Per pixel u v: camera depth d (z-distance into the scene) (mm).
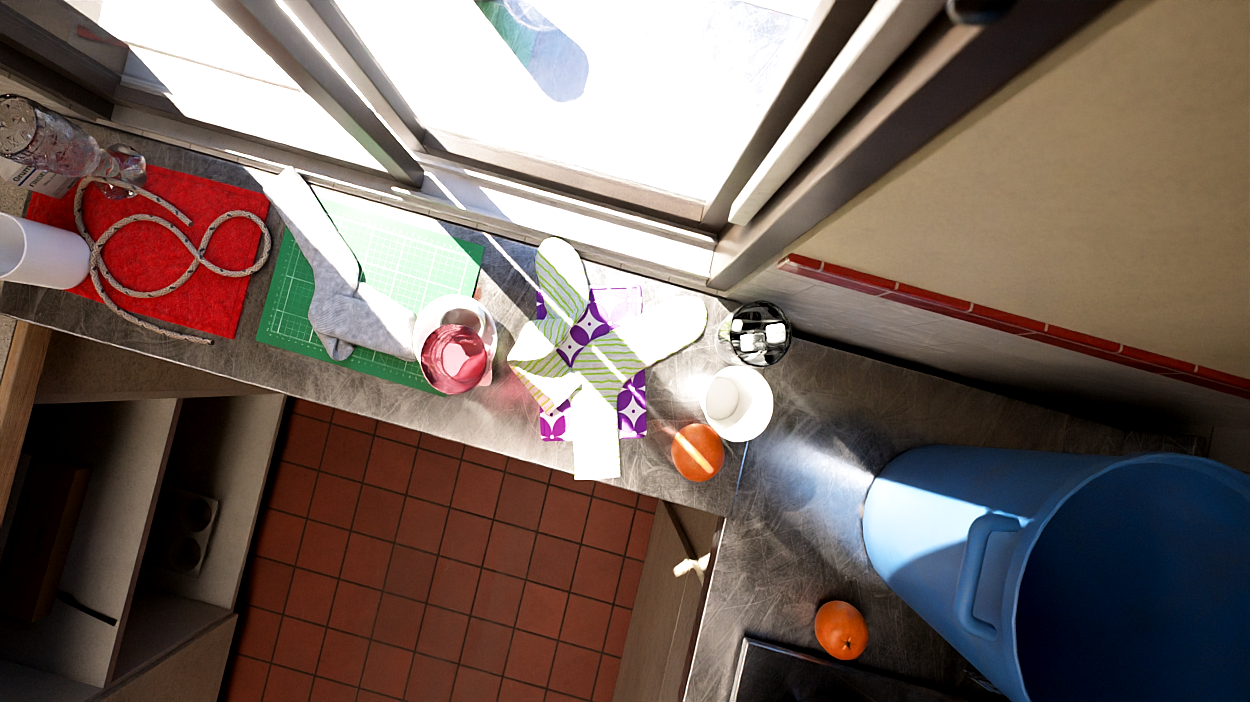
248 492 1596
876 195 347
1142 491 592
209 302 773
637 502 1715
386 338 748
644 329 767
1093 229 315
